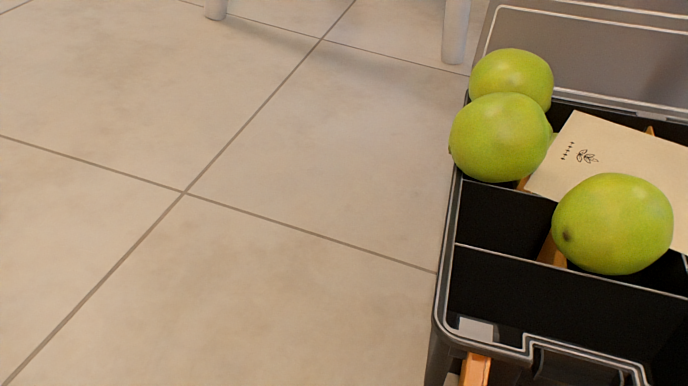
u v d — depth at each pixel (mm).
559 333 430
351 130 609
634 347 421
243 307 427
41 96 596
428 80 702
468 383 351
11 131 551
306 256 470
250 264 458
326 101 646
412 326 430
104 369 383
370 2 853
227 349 401
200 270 449
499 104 421
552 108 558
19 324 402
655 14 518
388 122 627
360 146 590
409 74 709
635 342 418
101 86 621
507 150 415
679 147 501
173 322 413
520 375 365
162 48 693
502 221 469
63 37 685
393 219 513
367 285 454
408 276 466
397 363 406
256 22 769
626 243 366
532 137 414
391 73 706
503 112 417
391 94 671
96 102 599
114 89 619
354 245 485
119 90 619
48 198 491
